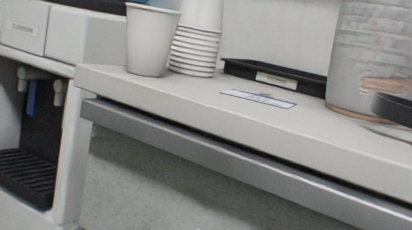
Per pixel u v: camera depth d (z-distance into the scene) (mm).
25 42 848
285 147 460
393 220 393
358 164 421
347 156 426
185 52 706
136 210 601
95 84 604
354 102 595
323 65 908
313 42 917
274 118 498
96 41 789
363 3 579
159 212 580
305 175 448
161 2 1123
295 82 748
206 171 538
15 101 1022
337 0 888
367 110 590
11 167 932
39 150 1015
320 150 440
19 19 855
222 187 527
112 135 619
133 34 611
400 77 578
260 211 501
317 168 443
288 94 707
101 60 808
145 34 605
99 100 604
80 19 765
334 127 510
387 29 567
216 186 531
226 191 524
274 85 769
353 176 424
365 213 405
